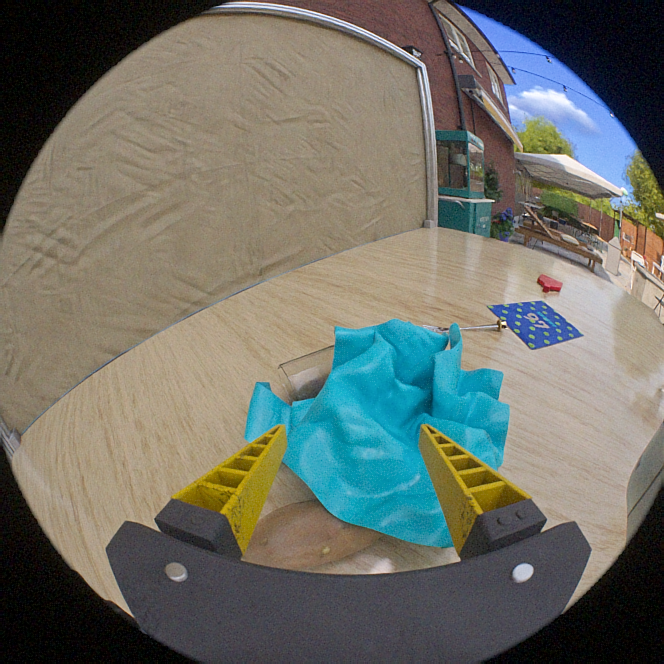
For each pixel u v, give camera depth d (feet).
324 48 1.313
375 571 0.466
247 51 0.935
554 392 0.874
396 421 0.743
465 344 1.235
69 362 1.039
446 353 0.755
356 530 0.460
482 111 8.117
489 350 1.176
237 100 1.232
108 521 0.456
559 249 12.911
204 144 1.283
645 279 4.662
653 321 1.165
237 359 1.275
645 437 0.425
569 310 1.450
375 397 0.719
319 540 0.438
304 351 1.293
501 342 1.219
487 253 2.582
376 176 2.664
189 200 1.418
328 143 2.016
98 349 1.241
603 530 0.264
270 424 0.803
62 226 0.730
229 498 0.233
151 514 0.555
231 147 1.445
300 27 0.967
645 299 4.920
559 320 1.340
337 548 0.439
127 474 0.669
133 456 0.749
